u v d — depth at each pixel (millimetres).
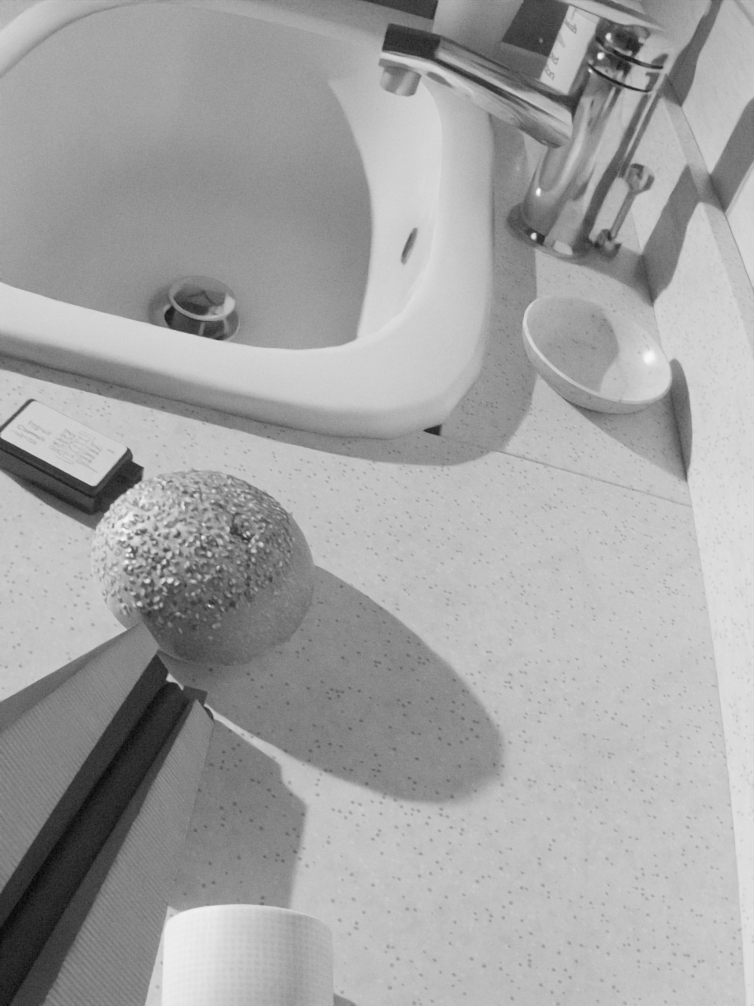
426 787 319
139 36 674
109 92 689
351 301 686
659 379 484
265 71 712
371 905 286
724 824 338
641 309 555
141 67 694
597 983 285
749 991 289
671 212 558
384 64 507
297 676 334
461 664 356
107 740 56
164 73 705
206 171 748
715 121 558
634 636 387
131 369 397
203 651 313
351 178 744
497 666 360
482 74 504
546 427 458
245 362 413
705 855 327
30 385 388
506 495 420
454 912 291
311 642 345
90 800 52
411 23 779
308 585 335
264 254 717
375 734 327
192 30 687
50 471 347
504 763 333
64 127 661
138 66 692
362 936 279
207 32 690
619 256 591
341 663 343
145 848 51
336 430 413
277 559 324
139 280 663
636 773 344
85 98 671
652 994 286
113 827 52
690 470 459
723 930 308
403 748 327
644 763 347
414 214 630
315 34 691
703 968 296
